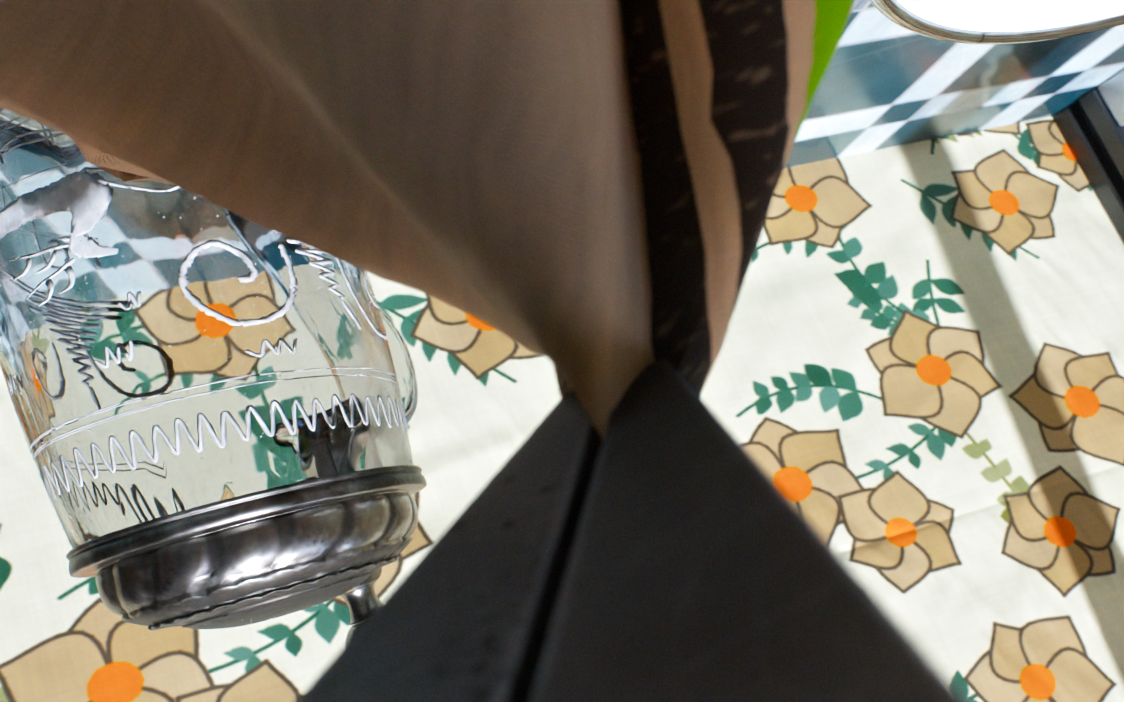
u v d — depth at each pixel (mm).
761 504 55
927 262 582
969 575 522
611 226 79
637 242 90
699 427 71
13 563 431
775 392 534
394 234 97
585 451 77
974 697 500
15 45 99
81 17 101
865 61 456
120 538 209
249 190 101
